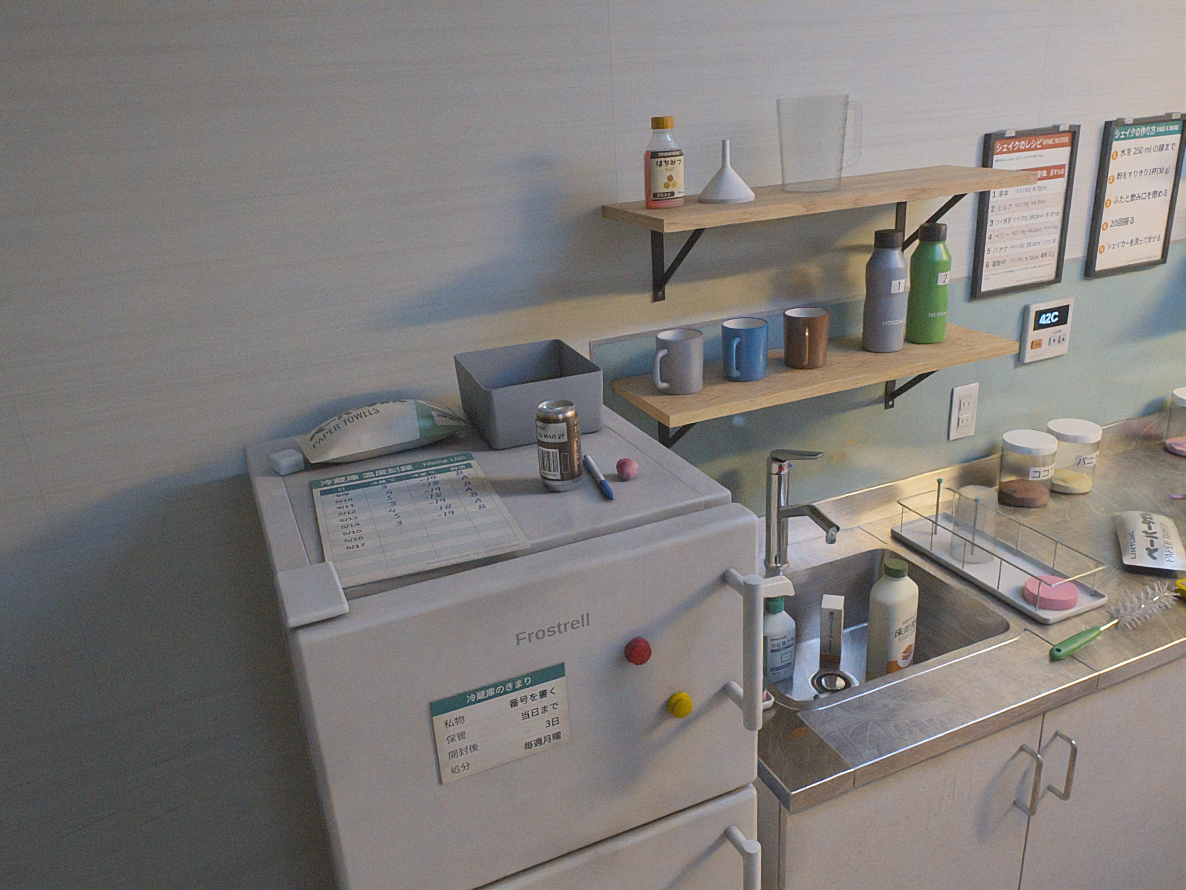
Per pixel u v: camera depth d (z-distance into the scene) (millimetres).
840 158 1677
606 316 1588
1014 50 1756
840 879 1377
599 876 1123
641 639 1028
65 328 1266
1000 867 1540
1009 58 1757
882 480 1968
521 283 1508
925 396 1942
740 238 1645
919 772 1372
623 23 1442
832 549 1877
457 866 1030
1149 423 2249
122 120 1217
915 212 1782
